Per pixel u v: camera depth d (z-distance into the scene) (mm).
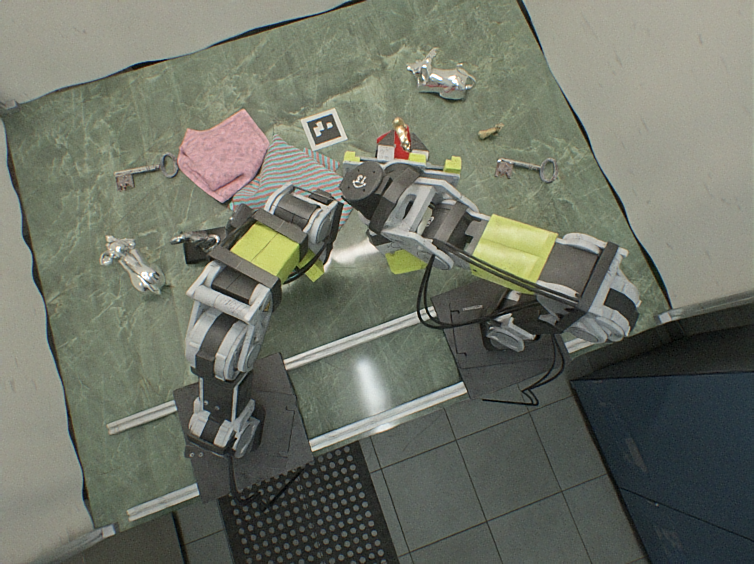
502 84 1005
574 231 937
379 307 899
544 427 1741
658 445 1249
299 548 1637
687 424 1098
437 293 907
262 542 1644
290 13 1017
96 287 901
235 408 634
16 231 908
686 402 1074
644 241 921
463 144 974
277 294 548
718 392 963
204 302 512
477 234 534
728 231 732
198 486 803
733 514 1050
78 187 944
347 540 1644
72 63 941
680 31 691
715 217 742
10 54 880
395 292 906
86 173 950
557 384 1775
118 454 837
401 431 1732
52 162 954
